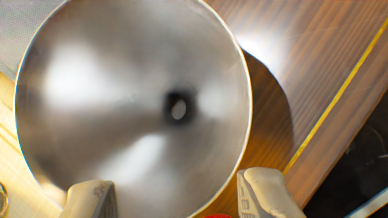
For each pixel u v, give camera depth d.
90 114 0.299
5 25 0.405
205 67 0.277
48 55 0.270
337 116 0.334
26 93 0.266
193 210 0.235
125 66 0.307
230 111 0.253
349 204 1.038
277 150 0.344
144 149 0.310
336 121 0.334
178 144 0.308
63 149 0.277
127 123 0.319
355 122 0.331
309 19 0.341
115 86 0.311
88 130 0.295
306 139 0.339
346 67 0.334
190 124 0.318
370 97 0.329
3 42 0.405
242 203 0.124
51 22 0.260
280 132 0.344
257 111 0.349
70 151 0.280
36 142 0.267
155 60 0.308
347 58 0.334
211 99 0.284
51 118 0.278
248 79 0.227
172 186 0.267
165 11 0.261
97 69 0.296
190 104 0.328
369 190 1.028
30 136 0.265
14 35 0.402
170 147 0.309
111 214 0.118
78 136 0.288
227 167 0.236
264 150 0.347
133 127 0.321
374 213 1.023
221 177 0.236
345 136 0.332
